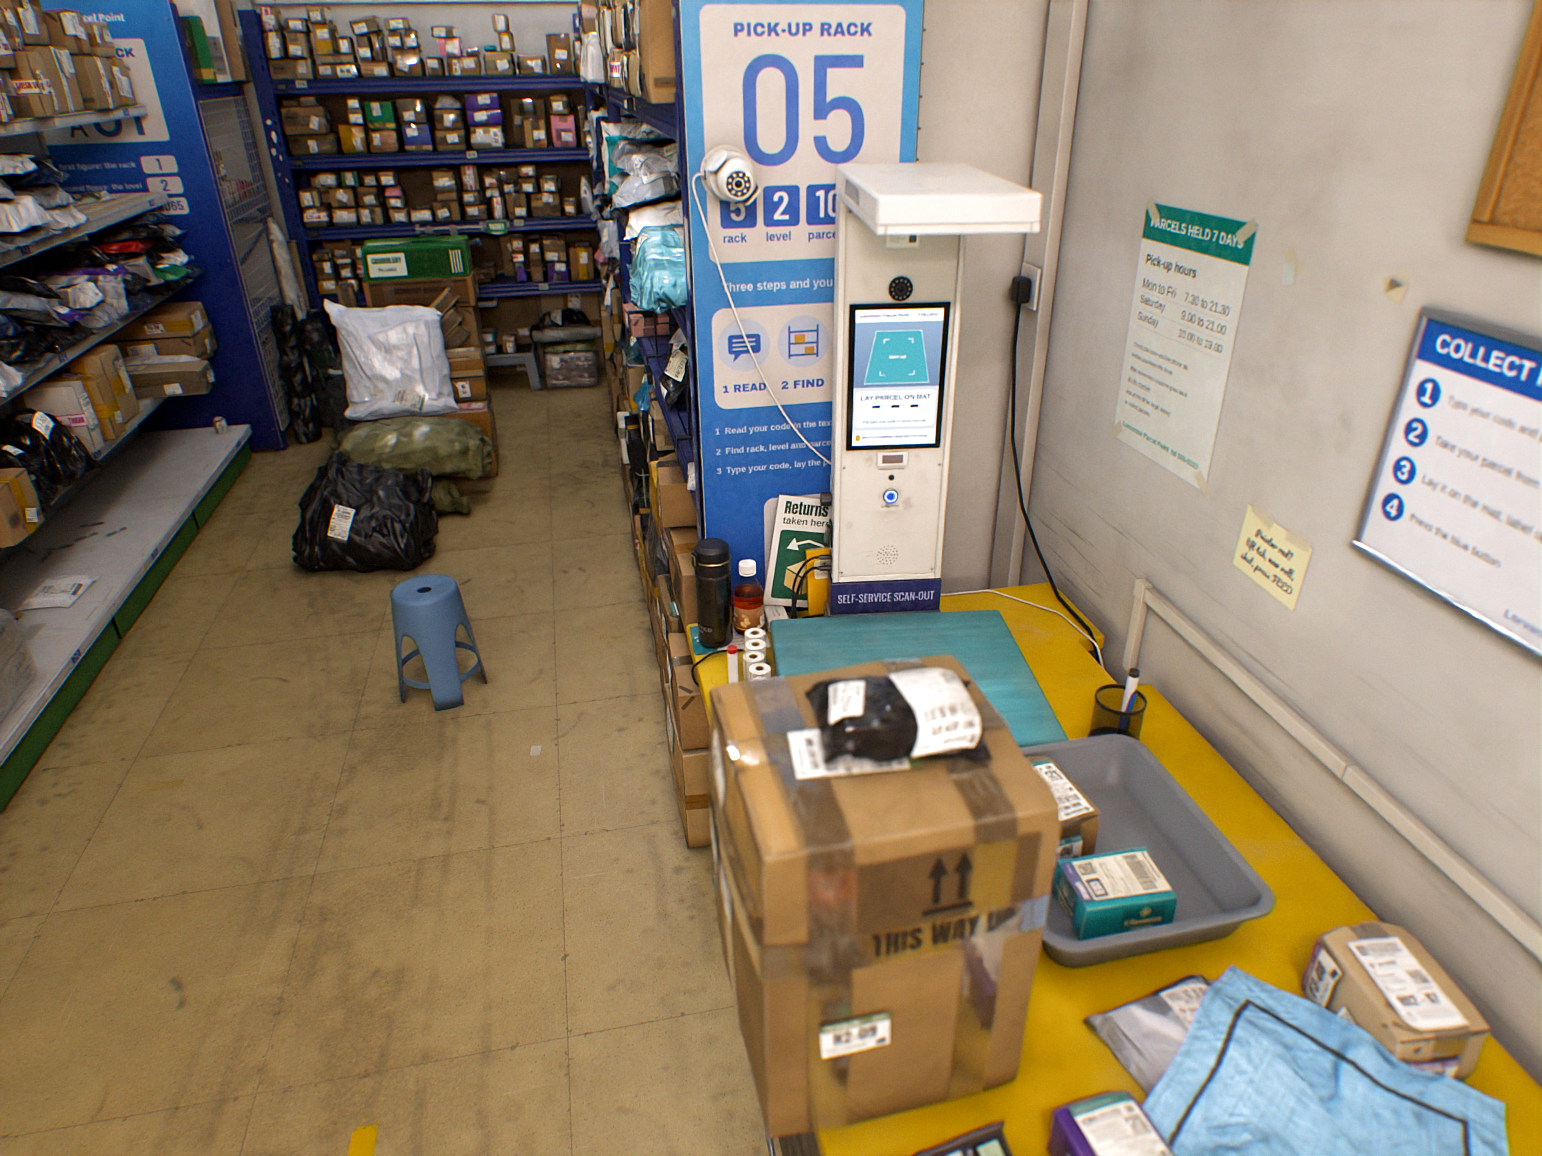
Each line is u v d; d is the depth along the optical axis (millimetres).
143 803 2640
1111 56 1739
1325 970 1148
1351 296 1267
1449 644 1177
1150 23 1617
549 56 5180
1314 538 1382
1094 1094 1091
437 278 4531
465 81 5059
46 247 3245
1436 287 1139
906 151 1681
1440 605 1184
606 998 2085
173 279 4019
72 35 3607
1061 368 2049
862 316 1650
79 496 4086
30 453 3065
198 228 4473
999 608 2053
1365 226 1231
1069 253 1964
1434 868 1235
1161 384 1703
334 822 2572
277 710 3017
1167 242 1639
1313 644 1407
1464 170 1086
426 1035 2007
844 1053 986
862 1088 1029
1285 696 1478
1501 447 1073
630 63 2020
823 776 942
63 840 2514
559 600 3616
